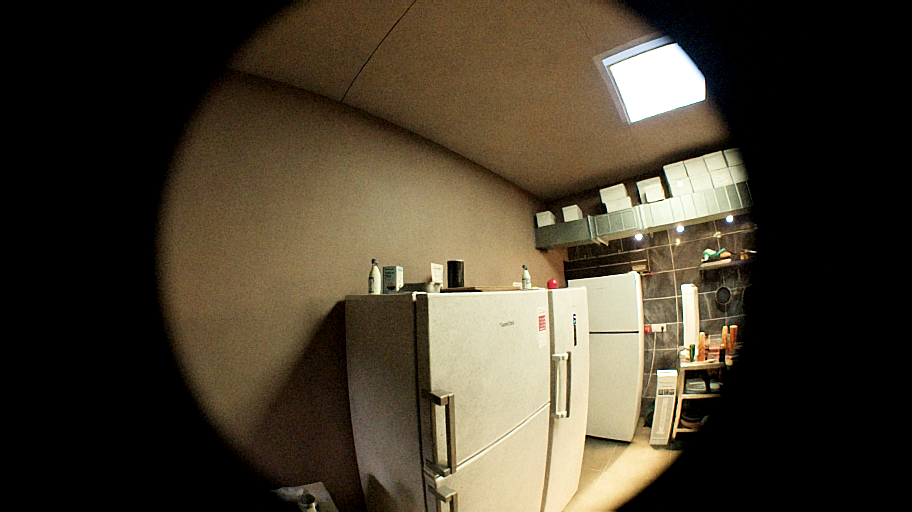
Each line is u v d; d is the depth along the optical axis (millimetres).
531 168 2128
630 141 1578
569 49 890
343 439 939
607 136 1562
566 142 1698
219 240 745
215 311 694
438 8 721
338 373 1015
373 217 1294
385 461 705
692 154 1561
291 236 977
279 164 963
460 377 637
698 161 1417
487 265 1911
